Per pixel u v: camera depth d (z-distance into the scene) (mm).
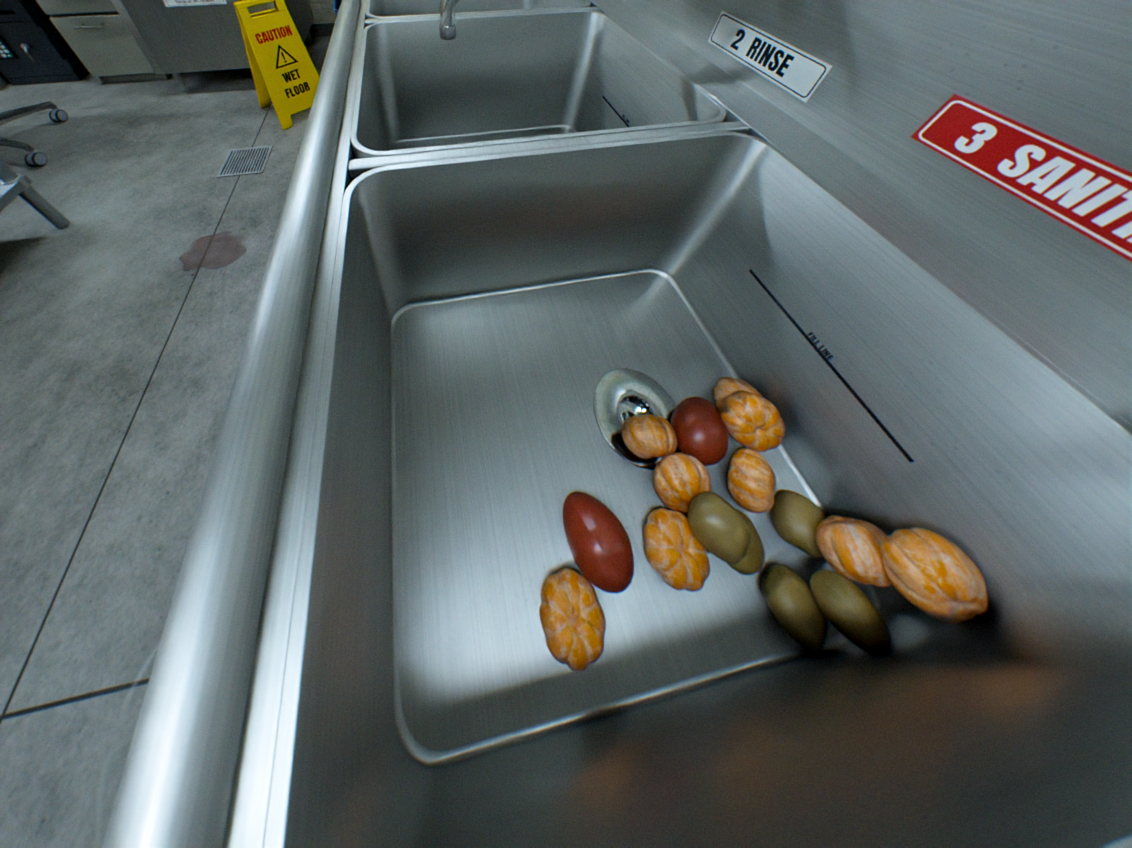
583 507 382
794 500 396
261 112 2061
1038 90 288
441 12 525
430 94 850
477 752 303
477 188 444
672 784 215
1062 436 248
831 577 336
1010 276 304
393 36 747
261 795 138
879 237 337
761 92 518
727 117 496
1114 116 258
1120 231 260
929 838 149
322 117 430
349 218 355
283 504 199
